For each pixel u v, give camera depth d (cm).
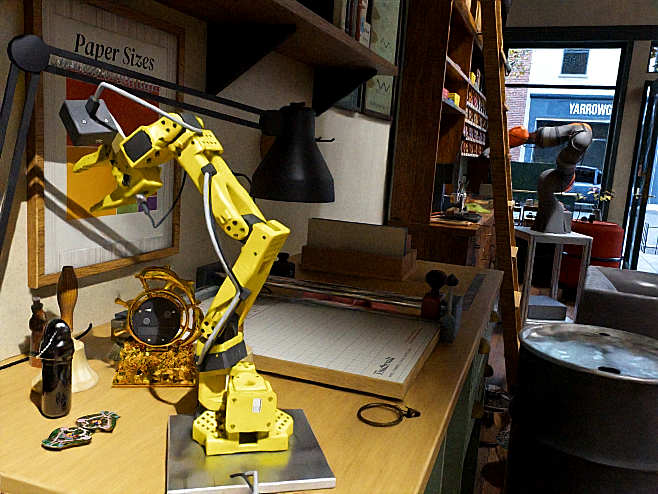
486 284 163.8
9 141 84.3
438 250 296.9
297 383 86.2
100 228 102.2
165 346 82.7
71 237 96.2
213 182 63.9
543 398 161.0
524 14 642.4
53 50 72.3
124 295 111.6
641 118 617.7
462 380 94.7
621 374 153.7
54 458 62.6
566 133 393.3
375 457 67.0
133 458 63.5
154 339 80.7
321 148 199.4
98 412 73.3
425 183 294.9
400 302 111.8
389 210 302.8
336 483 61.3
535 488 164.2
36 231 88.3
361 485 61.2
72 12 90.9
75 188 95.7
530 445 165.5
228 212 63.2
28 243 89.1
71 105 60.8
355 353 91.5
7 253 86.1
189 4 110.5
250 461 62.2
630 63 613.8
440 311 109.5
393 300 112.3
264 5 106.8
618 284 303.5
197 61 125.2
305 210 192.3
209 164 63.3
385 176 297.9
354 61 165.6
